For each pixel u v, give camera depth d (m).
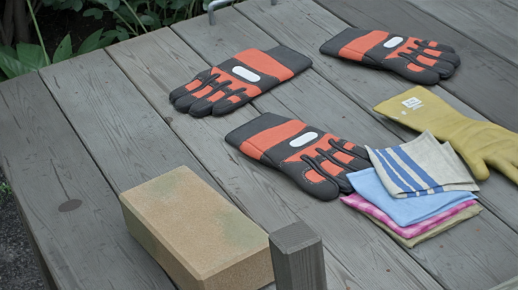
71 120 1.640
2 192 3.243
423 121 1.448
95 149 1.547
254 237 1.183
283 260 0.816
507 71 1.571
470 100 1.512
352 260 1.228
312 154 1.399
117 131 1.586
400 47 1.637
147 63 1.780
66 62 1.834
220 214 1.234
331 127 1.502
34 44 3.963
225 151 1.488
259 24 1.851
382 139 1.453
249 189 1.394
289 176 1.377
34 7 4.029
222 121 1.565
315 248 0.818
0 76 3.829
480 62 1.609
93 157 1.533
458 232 1.243
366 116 1.515
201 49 1.795
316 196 1.343
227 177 1.428
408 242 1.229
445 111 1.468
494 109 1.479
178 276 1.208
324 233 1.283
